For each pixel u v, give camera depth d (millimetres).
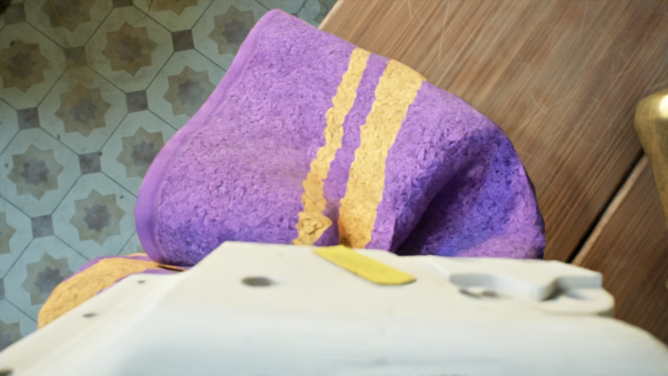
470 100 226
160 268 133
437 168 135
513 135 225
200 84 1072
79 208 1051
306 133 165
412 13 228
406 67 166
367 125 159
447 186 152
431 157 134
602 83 227
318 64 177
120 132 1063
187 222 127
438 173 135
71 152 1058
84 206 1052
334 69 174
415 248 150
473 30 228
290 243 125
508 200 143
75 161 1057
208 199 127
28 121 1061
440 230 151
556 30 228
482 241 141
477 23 228
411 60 226
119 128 1063
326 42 181
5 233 1045
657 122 200
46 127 1061
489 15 228
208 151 145
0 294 1038
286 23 192
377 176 145
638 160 229
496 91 226
